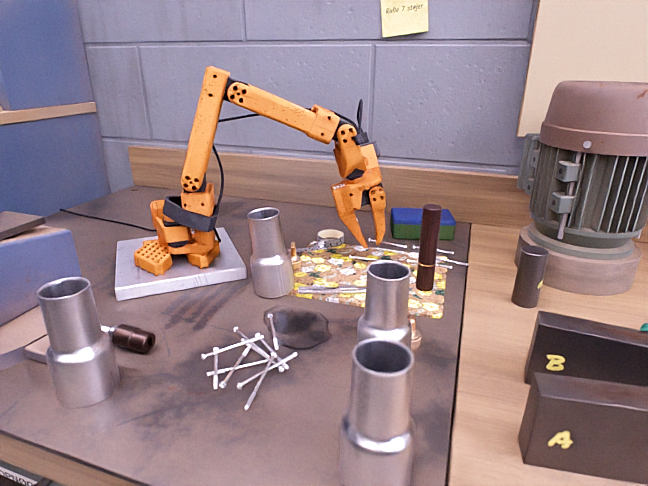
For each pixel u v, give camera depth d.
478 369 0.413
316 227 0.760
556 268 0.552
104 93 0.964
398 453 0.272
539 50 0.638
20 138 0.828
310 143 0.851
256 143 0.889
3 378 0.395
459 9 0.688
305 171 0.852
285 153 0.876
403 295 0.374
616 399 0.286
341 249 0.664
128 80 0.932
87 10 0.902
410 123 0.776
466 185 0.763
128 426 0.345
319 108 0.512
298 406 0.367
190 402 0.370
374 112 0.790
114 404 0.367
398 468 0.277
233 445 0.329
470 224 0.801
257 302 0.524
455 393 0.387
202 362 0.420
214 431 0.342
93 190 1.009
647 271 0.608
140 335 0.426
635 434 0.285
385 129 0.794
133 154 0.972
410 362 0.271
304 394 0.381
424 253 0.524
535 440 0.304
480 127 0.741
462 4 0.684
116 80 0.942
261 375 0.389
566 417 0.292
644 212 0.522
